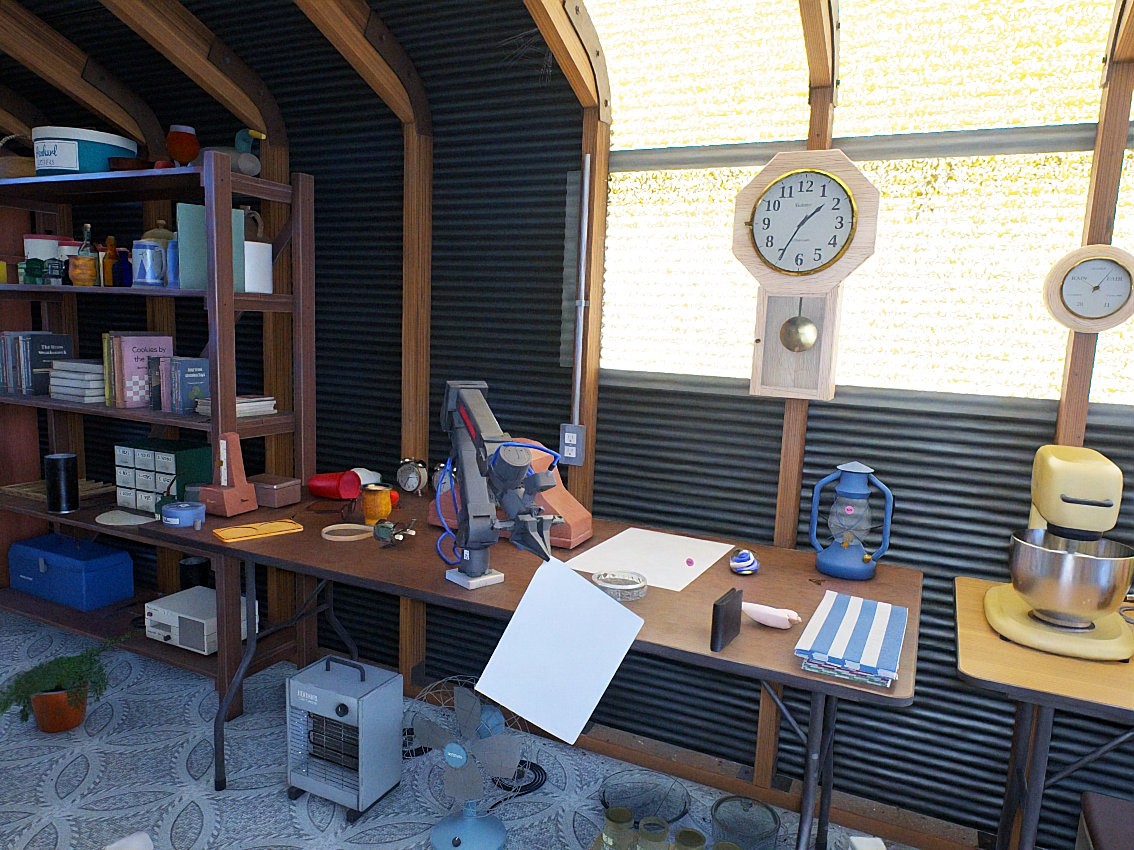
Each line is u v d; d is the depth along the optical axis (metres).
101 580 2.960
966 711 1.999
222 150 2.467
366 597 2.833
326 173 2.683
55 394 2.788
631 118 2.194
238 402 2.548
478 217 2.448
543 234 2.356
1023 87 1.787
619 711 2.436
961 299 1.897
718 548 2.008
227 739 2.375
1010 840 1.905
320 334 2.775
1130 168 1.722
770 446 2.135
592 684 1.407
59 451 3.259
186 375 2.539
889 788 2.105
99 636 2.712
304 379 2.617
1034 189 1.806
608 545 1.994
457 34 2.206
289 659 2.909
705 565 1.862
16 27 2.468
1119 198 1.736
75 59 2.640
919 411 1.963
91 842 1.899
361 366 2.713
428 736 1.943
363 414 2.742
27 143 3.108
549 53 2.182
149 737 2.368
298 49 2.420
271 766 2.245
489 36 2.176
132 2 2.175
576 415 2.254
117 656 2.898
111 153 2.649
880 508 2.033
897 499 2.014
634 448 2.311
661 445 2.270
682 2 1.924
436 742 1.876
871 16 1.827
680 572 1.801
